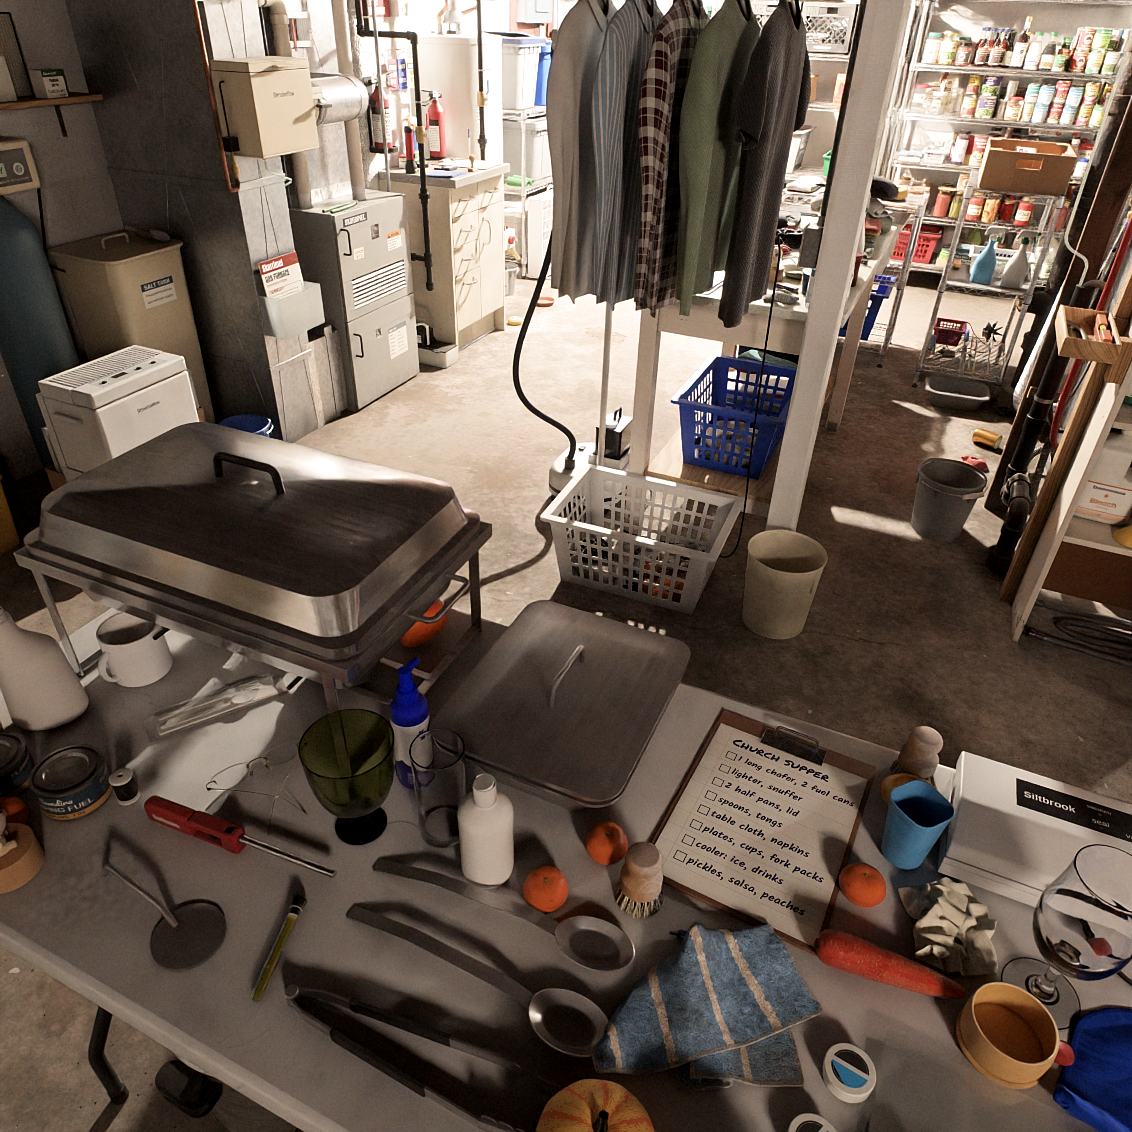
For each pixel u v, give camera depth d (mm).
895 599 2772
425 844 1039
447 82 4316
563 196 2095
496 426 3804
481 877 968
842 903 985
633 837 1056
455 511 1182
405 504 1124
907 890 988
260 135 2799
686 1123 787
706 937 896
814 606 2729
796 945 936
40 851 996
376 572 1031
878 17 1903
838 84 5420
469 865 964
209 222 3113
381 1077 814
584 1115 721
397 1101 797
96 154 3236
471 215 4236
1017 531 2811
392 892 982
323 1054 830
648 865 929
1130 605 2663
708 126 1859
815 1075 825
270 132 2835
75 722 1195
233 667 1300
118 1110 1454
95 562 1109
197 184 3040
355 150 3530
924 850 996
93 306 3091
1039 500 2572
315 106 2995
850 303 2503
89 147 3203
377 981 893
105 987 880
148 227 3256
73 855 1012
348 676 984
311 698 1248
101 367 2705
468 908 968
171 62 2826
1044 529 2574
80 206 3233
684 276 2042
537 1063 828
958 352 4782
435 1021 860
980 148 5280
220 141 2793
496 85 4456
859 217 2132
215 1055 827
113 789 1097
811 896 985
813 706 2340
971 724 2296
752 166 1895
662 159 1962
